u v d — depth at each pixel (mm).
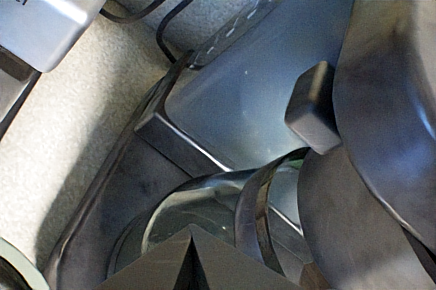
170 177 452
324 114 213
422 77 170
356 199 227
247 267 126
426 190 176
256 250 288
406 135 171
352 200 229
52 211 426
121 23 506
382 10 201
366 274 237
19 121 440
